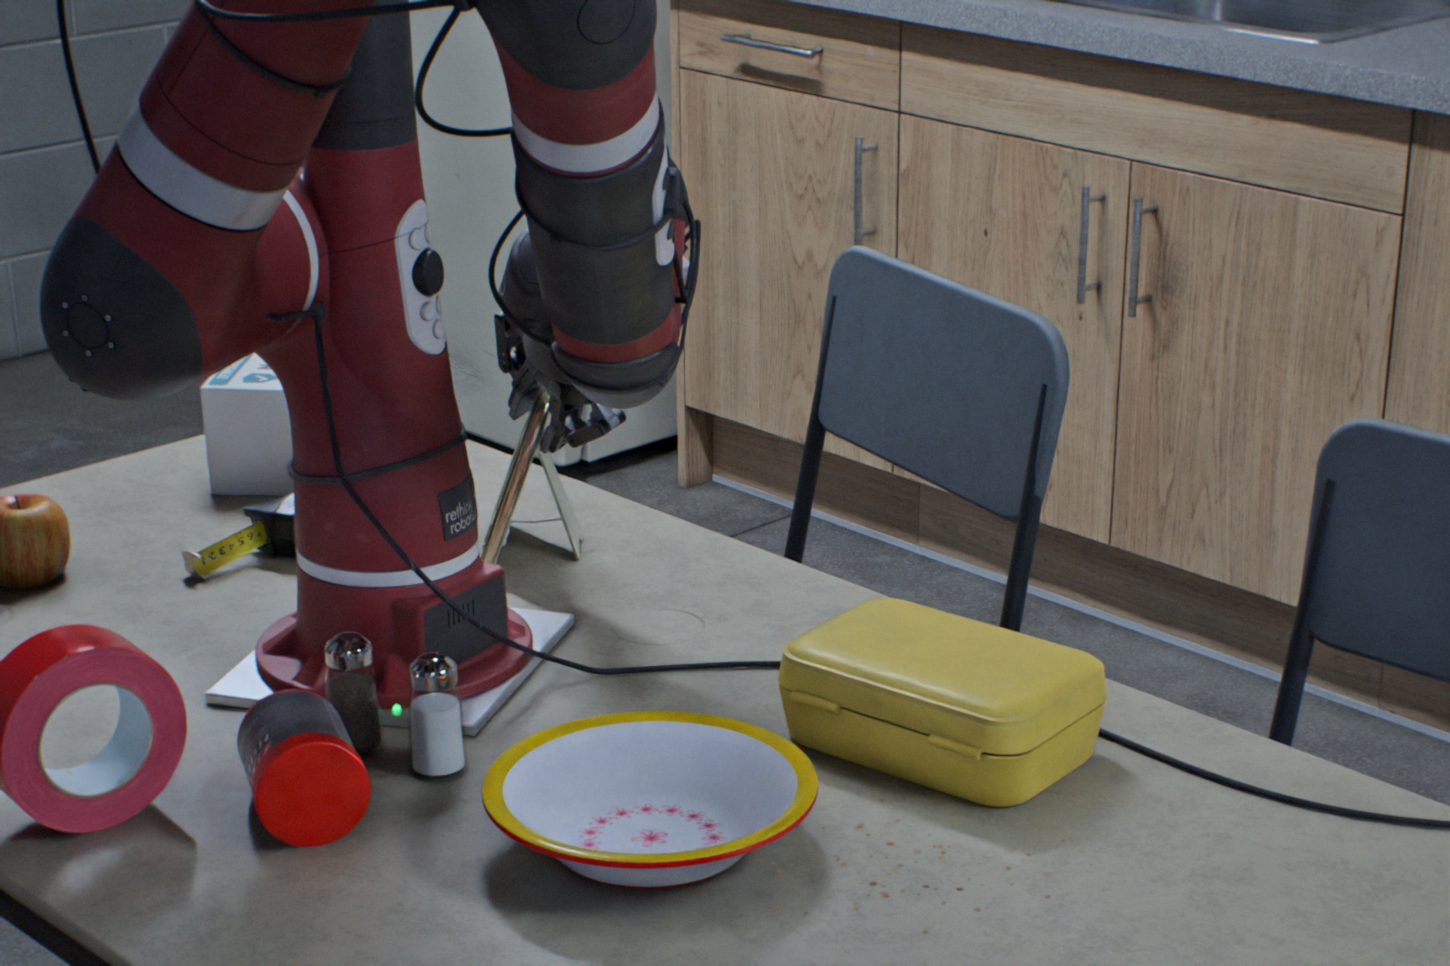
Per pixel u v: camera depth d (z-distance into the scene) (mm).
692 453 4475
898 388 2603
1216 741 1842
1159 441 3690
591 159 1510
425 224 1820
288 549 2155
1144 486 3735
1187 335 3598
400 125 1776
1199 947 1577
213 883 1655
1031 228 3746
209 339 1679
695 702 1905
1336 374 3437
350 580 1872
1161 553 3749
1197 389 3613
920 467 2581
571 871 1668
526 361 2019
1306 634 2208
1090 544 3932
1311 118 3348
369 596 1874
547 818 1698
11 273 5127
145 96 1585
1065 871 1666
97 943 1588
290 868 1673
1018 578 2463
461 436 1881
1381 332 3366
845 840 1706
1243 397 3559
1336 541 2176
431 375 1845
